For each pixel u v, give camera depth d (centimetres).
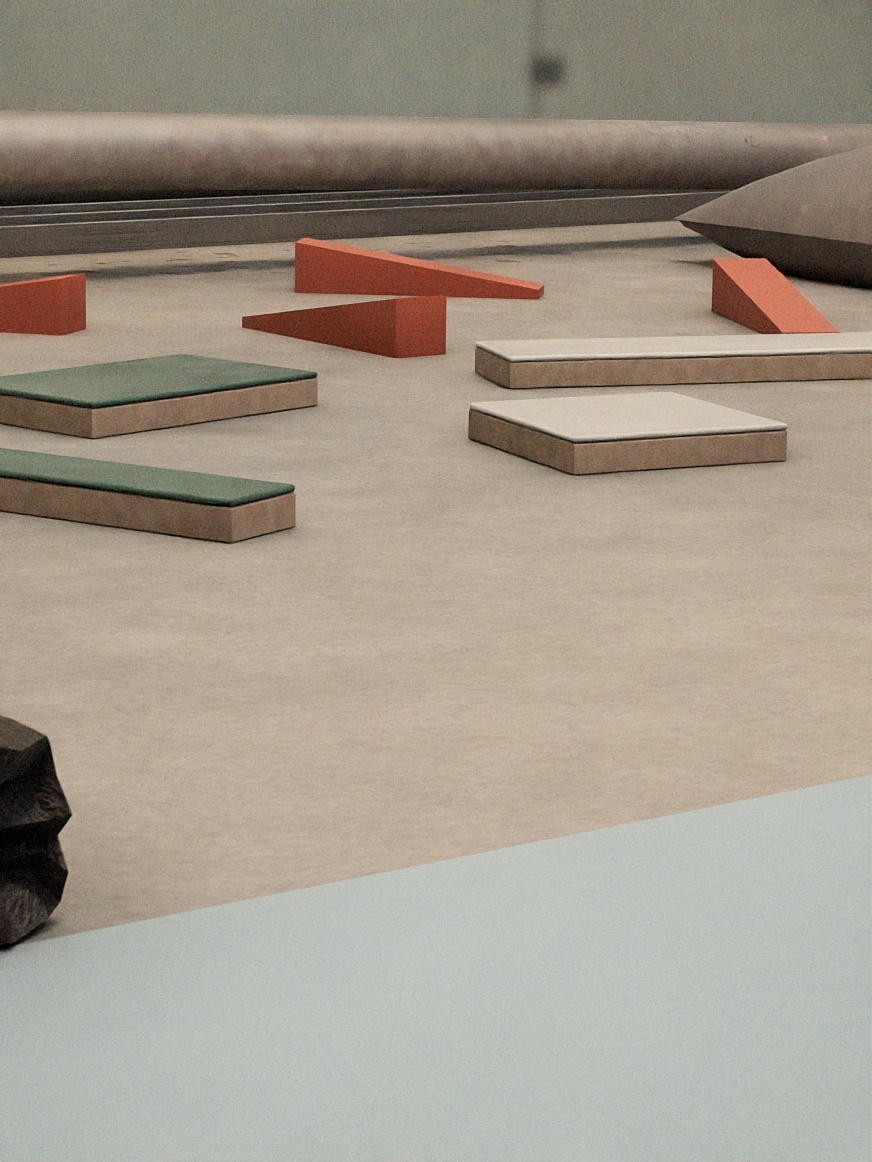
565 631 46.9
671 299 92.0
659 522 55.9
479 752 39.7
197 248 105.8
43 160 92.1
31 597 48.8
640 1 130.7
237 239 107.2
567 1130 26.9
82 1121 26.9
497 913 32.9
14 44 113.7
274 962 31.2
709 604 48.9
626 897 33.5
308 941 31.9
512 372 72.6
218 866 34.7
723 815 36.7
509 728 41.0
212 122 95.9
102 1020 29.5
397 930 32.3
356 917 32.7
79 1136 26.6
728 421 62.8
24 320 81.9
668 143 106.4
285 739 40.3
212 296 91.3
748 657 45.3
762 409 70.0
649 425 62.2
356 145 98.7
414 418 68.0
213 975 30.8
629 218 117.7
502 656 45.2
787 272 99.2
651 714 41.8
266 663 44.5
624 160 105.3
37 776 32.3
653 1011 29.9
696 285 96.0
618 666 44.6
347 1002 30.1
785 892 33.8
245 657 44.9
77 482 55.1
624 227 115.9
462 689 43.1
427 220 112.0
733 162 108.2
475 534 54.6
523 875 34.3
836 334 77.5
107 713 41.5
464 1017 29.7
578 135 104.1
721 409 64.5
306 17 121.0
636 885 33.9
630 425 62.2
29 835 32.4
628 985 30.7
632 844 35.5
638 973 31.0
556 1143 26.6
